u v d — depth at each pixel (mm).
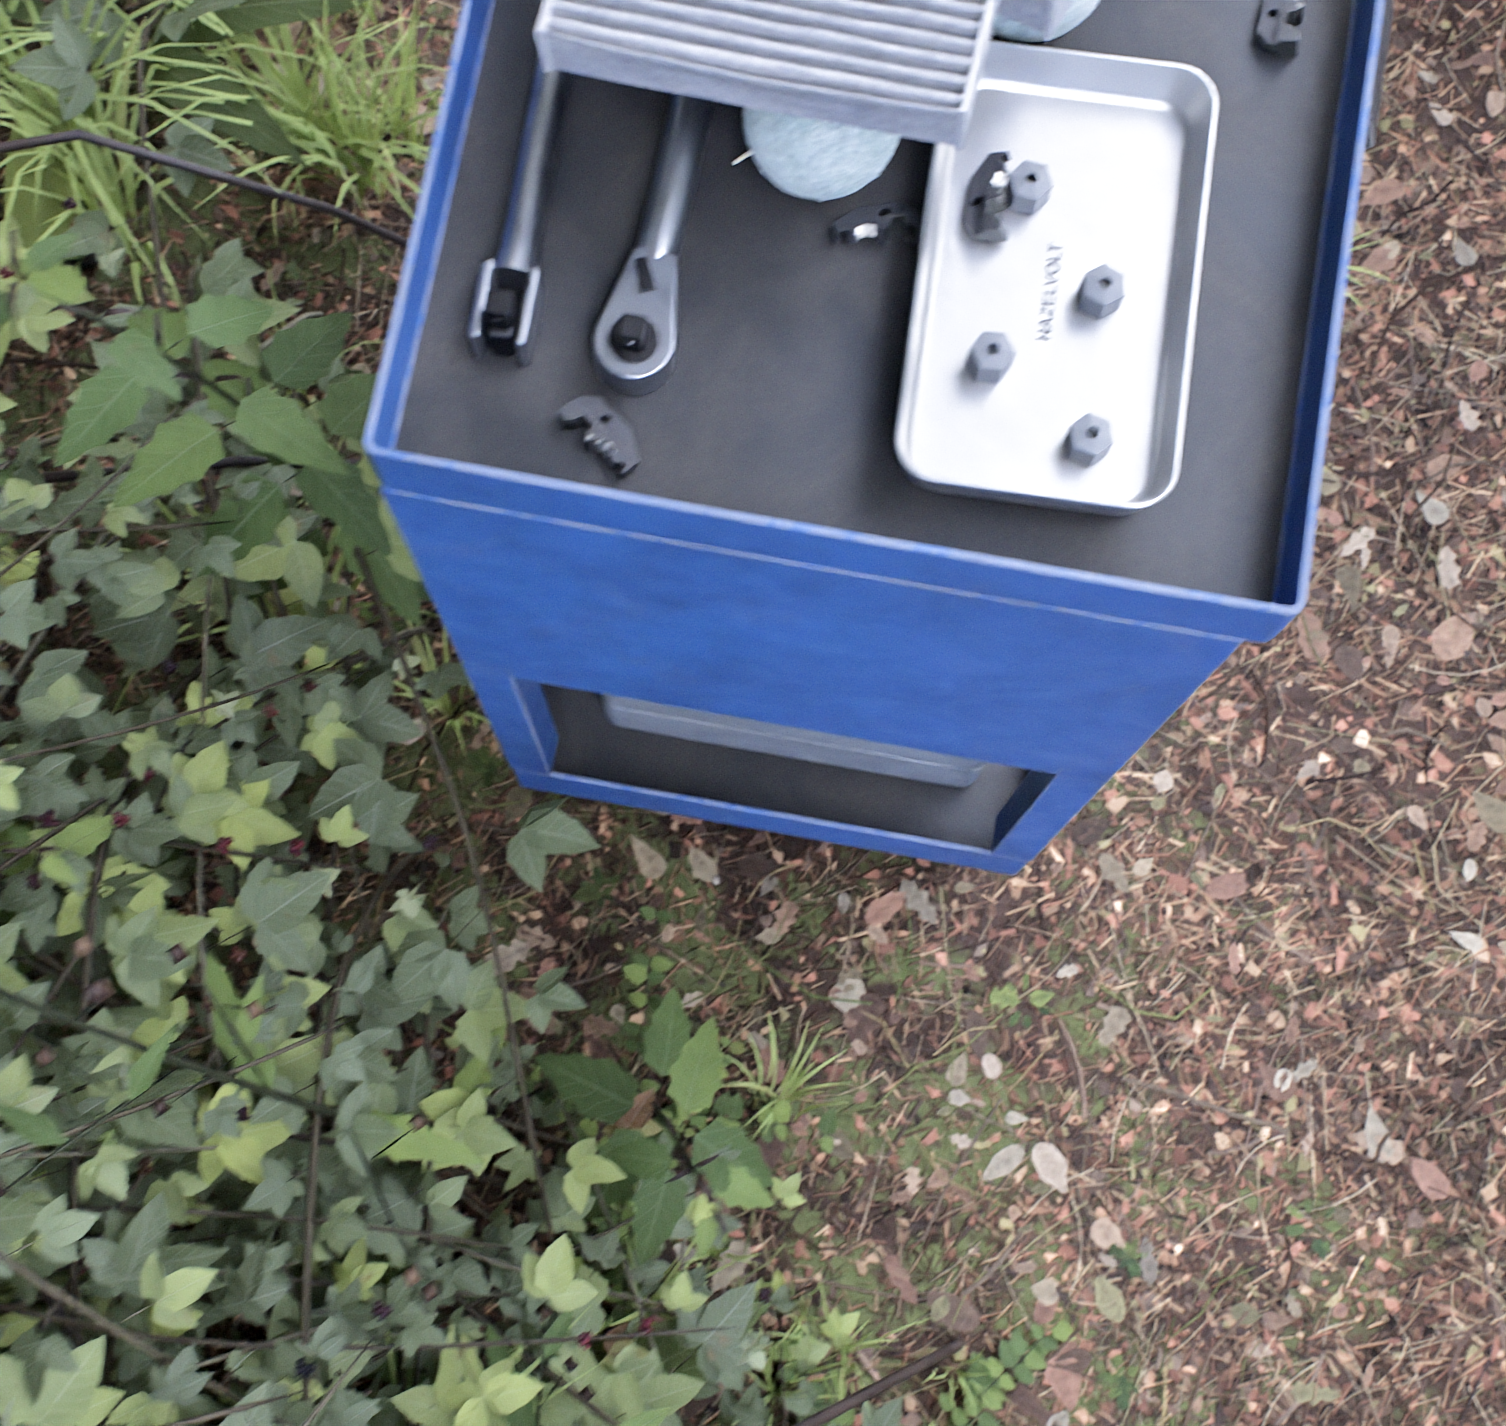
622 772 1665
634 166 1019
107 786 1387
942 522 974
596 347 969
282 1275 1287
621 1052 1773
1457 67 2036
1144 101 1020
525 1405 1355
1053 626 1003
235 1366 1150
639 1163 1370
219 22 1811
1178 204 1007
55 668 1379
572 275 1003
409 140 1984
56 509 1566
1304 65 1040
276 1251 1289
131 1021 1367
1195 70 998
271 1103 1328
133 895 1357
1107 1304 1729
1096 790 1330
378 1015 1398
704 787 1663
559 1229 1665
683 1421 1634
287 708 1487
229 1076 1180
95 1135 1240
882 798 1664
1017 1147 1760
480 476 937
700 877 1813
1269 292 1008
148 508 1372
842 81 884
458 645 1258
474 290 1000
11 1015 1264
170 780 1400
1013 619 1003
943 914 1810
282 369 1273
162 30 1711
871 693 1191
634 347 963
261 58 1876
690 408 987
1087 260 999
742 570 1004
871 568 965
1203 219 978
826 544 942
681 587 1051
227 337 1102
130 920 1292
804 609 1050
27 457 1474
